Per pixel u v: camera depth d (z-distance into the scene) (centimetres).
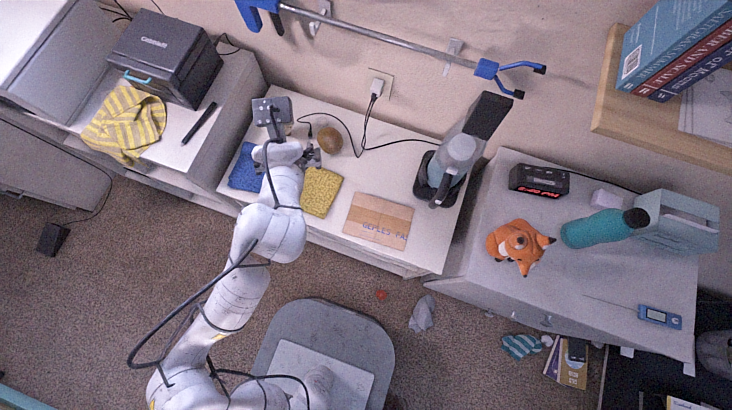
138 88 89.3
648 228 82.6
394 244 92.2
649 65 44.4
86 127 87.8
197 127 88.3
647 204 85.6
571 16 55.4
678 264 86.0
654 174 85.1
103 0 102.0
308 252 157.0
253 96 105.2
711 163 46.8
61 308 148.6
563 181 85.6
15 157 121.3
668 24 42.8
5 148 117.3
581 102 71.7
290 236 47.9
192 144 87.7
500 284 84.0
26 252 155.5
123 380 140.6
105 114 87.7
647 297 83.5
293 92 106.4
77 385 139.9
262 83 107.9
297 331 119.1
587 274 85.0
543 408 139.3
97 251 156.0
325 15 74.1
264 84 109.4
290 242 47.8
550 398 140.4
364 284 153.1
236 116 99.5
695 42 39.7
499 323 148.8
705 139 47.5
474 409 138.9
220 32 95.5
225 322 49.0
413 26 69.0
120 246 156.8
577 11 54.3
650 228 81.9
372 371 115.7
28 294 150.1
